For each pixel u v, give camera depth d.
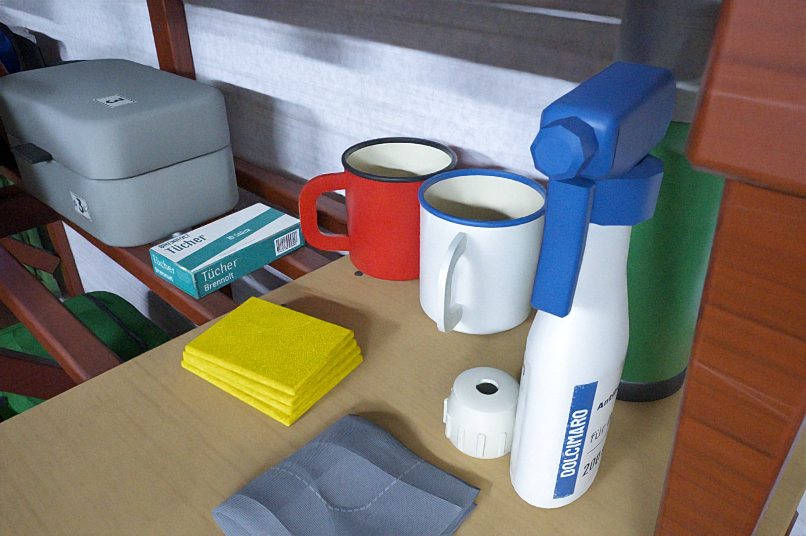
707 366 0.145
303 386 0.343
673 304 0.319
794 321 0.121
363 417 0.334
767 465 0.152
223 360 0.356
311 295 0.450
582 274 0.237
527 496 0.292
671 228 0.296
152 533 0.282
